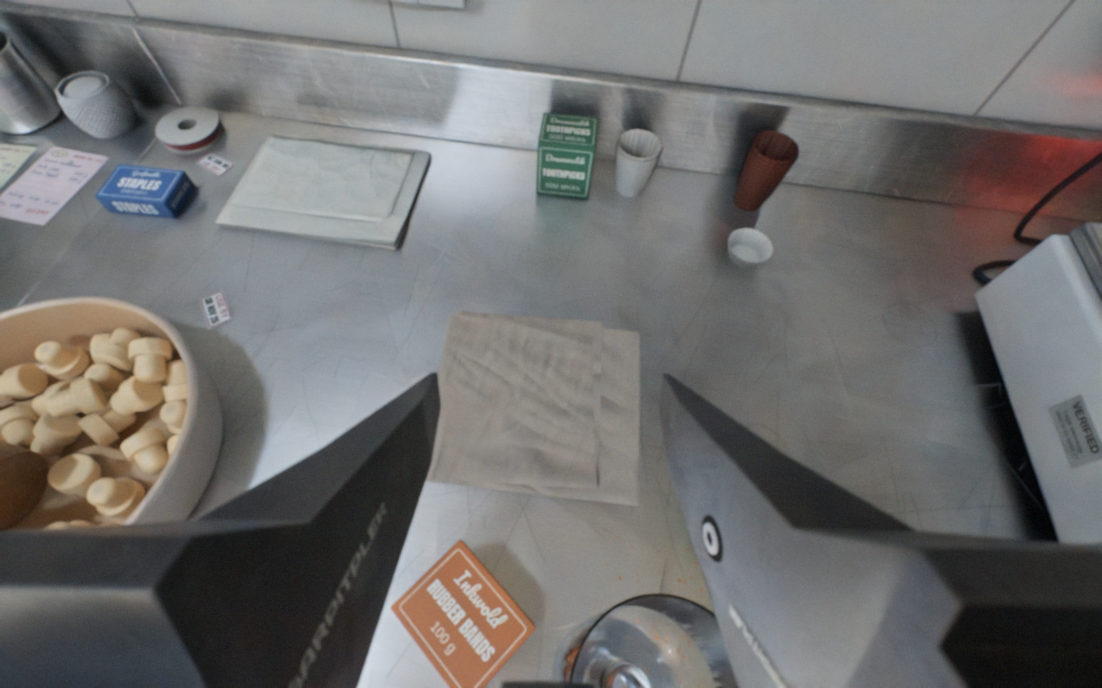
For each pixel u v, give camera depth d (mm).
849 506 75
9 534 52
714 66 520
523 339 486
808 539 67
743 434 95
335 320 496
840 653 62
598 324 499
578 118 549
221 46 572
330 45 558
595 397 458
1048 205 580
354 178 584
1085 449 384
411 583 381
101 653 51
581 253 547
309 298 509
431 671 354
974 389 476
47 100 616
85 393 400
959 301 528
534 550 395
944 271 548
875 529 70
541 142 528
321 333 488
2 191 571
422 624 326
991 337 484
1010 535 410
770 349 493
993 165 549
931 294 531
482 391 457
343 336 487
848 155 566
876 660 56
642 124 573
